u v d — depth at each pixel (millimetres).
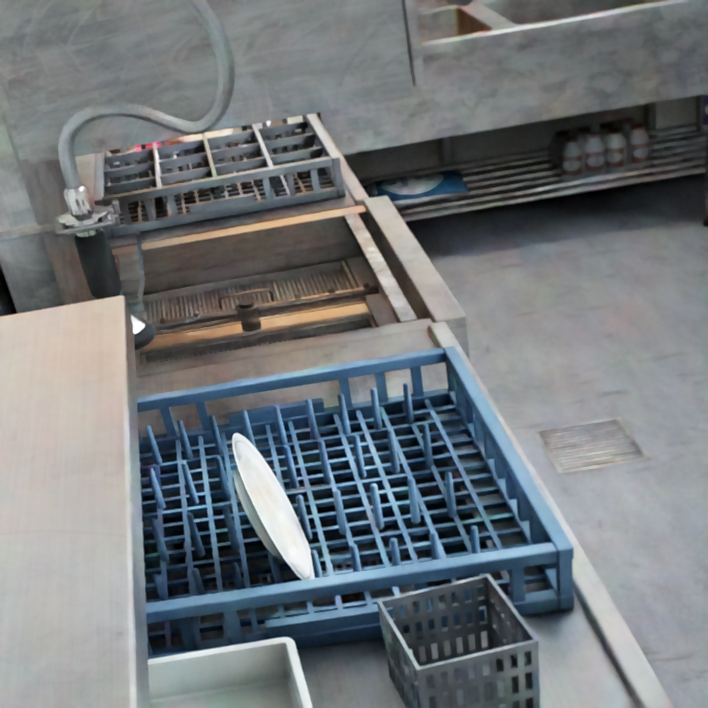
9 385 713
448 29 3804
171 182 2644
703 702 2073
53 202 1917
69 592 520
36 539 562
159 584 1273
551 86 3455
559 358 3228
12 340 770
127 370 704
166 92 1578
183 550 1412
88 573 530
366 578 1182
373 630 1228
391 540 1242
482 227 4122
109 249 1199
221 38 1062
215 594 1206
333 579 1190
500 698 1066
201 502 1725
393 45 1542
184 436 1565
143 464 1666
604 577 2416
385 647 1151
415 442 1661
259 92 1581
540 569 1263
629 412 2929
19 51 1538
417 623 1223
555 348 3280
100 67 1554
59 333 765
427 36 3818
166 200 2540
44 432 653
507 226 4088
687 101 4102
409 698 1107
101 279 1208
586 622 1194
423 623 1139
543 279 3672
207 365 1857
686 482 2637
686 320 3277
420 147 4202
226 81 1087
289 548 1319
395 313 1897
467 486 1413
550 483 2735
